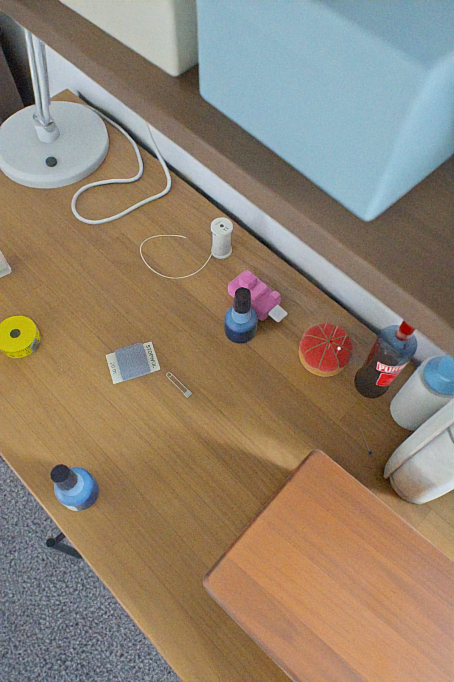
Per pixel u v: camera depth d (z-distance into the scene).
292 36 0.233
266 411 0.619
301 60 0.241
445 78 0.209
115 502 0.569
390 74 0.207
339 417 0.616
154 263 0.713
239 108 0.298
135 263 0.713
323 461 0.492
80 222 0.743
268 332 0.667
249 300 0.593
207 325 0.670
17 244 0.724
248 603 0.436
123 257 0.717
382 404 0.625
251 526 0.464
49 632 1.298
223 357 0.650
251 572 0.447
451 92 0.224
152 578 0.535
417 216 0.279
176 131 0.316
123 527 0.558
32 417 0.612
